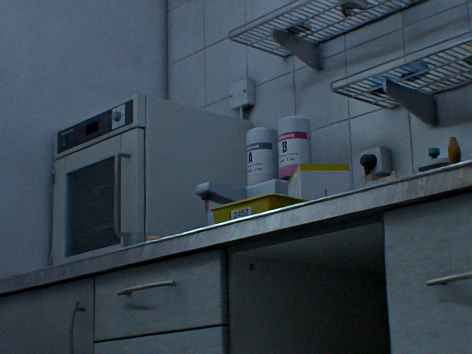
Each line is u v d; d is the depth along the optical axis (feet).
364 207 5.196
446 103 7.504
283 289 6.434
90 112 9.617
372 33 8.219
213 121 8.663
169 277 6.550
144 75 10.216
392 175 5.684
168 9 10.619
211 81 9.829
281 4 9.182
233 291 6.125
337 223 5.525
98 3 9.983
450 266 4.809
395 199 5.040
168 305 6.511
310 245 5.955
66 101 9.441
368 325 6.967
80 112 9.531
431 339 4.829
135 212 7.867
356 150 8.153
